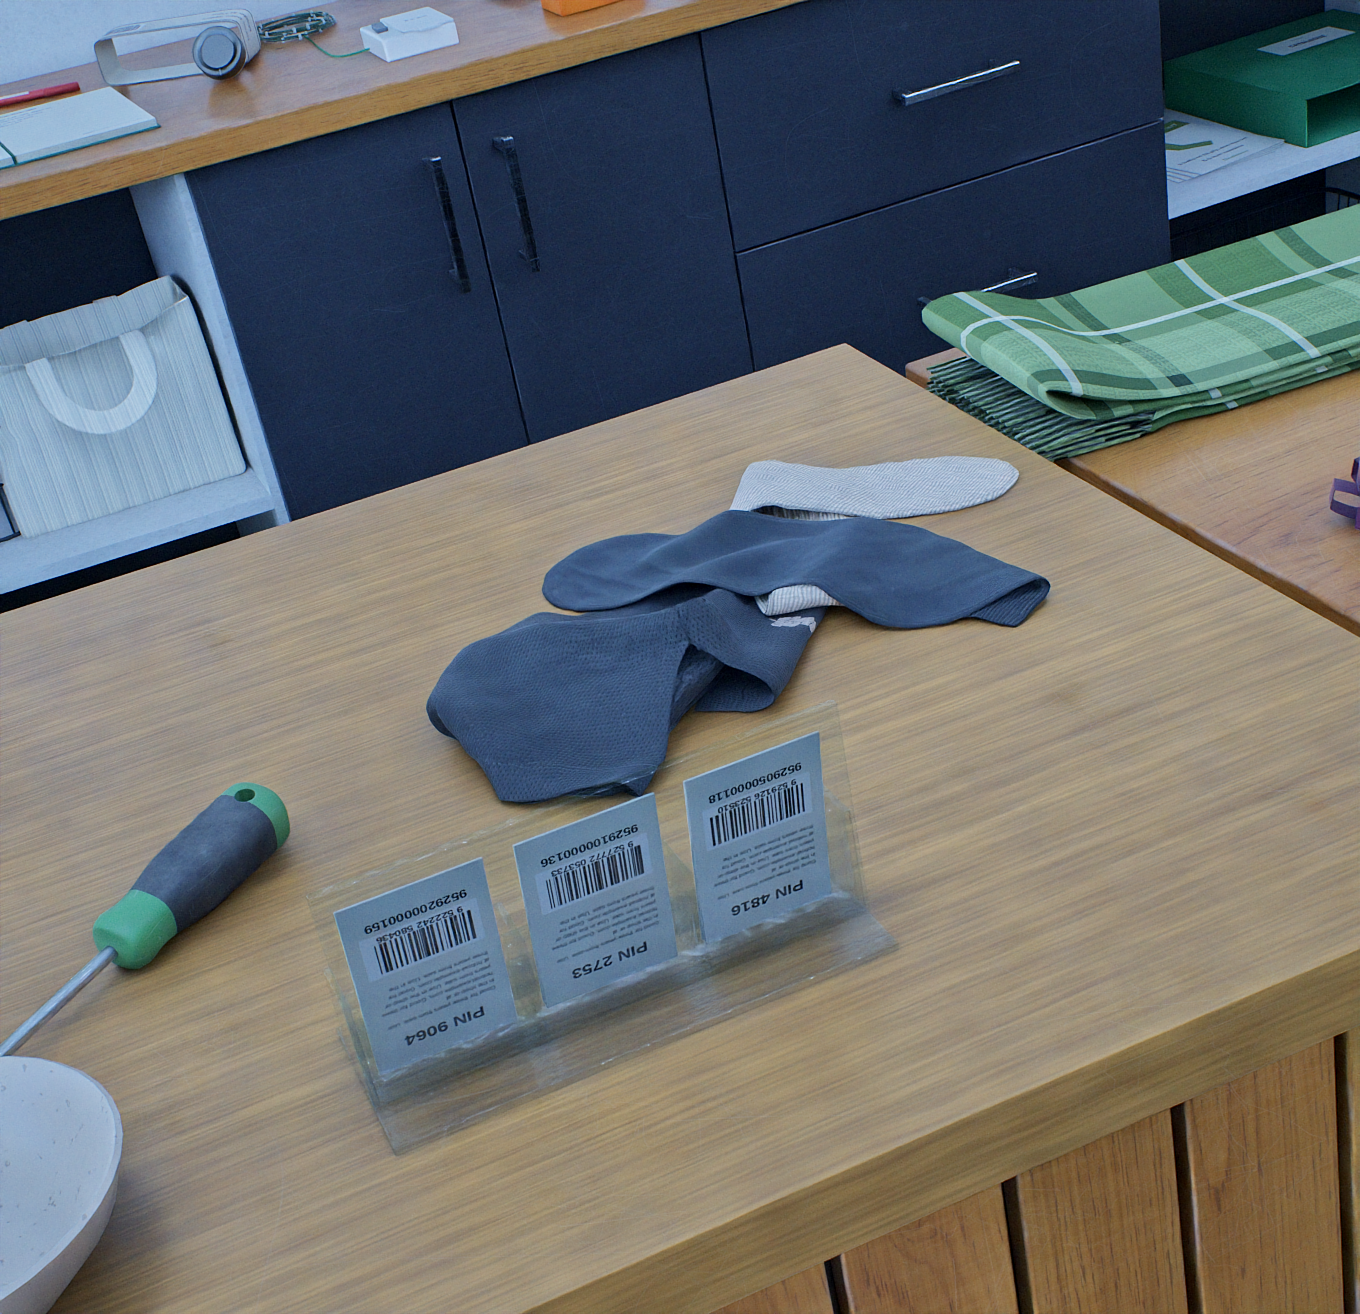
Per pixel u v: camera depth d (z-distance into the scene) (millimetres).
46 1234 731
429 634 1086
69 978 873
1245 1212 836
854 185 2530
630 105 2382
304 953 859
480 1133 745
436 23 2331
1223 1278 848
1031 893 810
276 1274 703
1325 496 1090
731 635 967
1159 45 2613
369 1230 713
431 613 1106
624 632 972
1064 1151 736
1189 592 988
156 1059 815
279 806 913
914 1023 756
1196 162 2851
